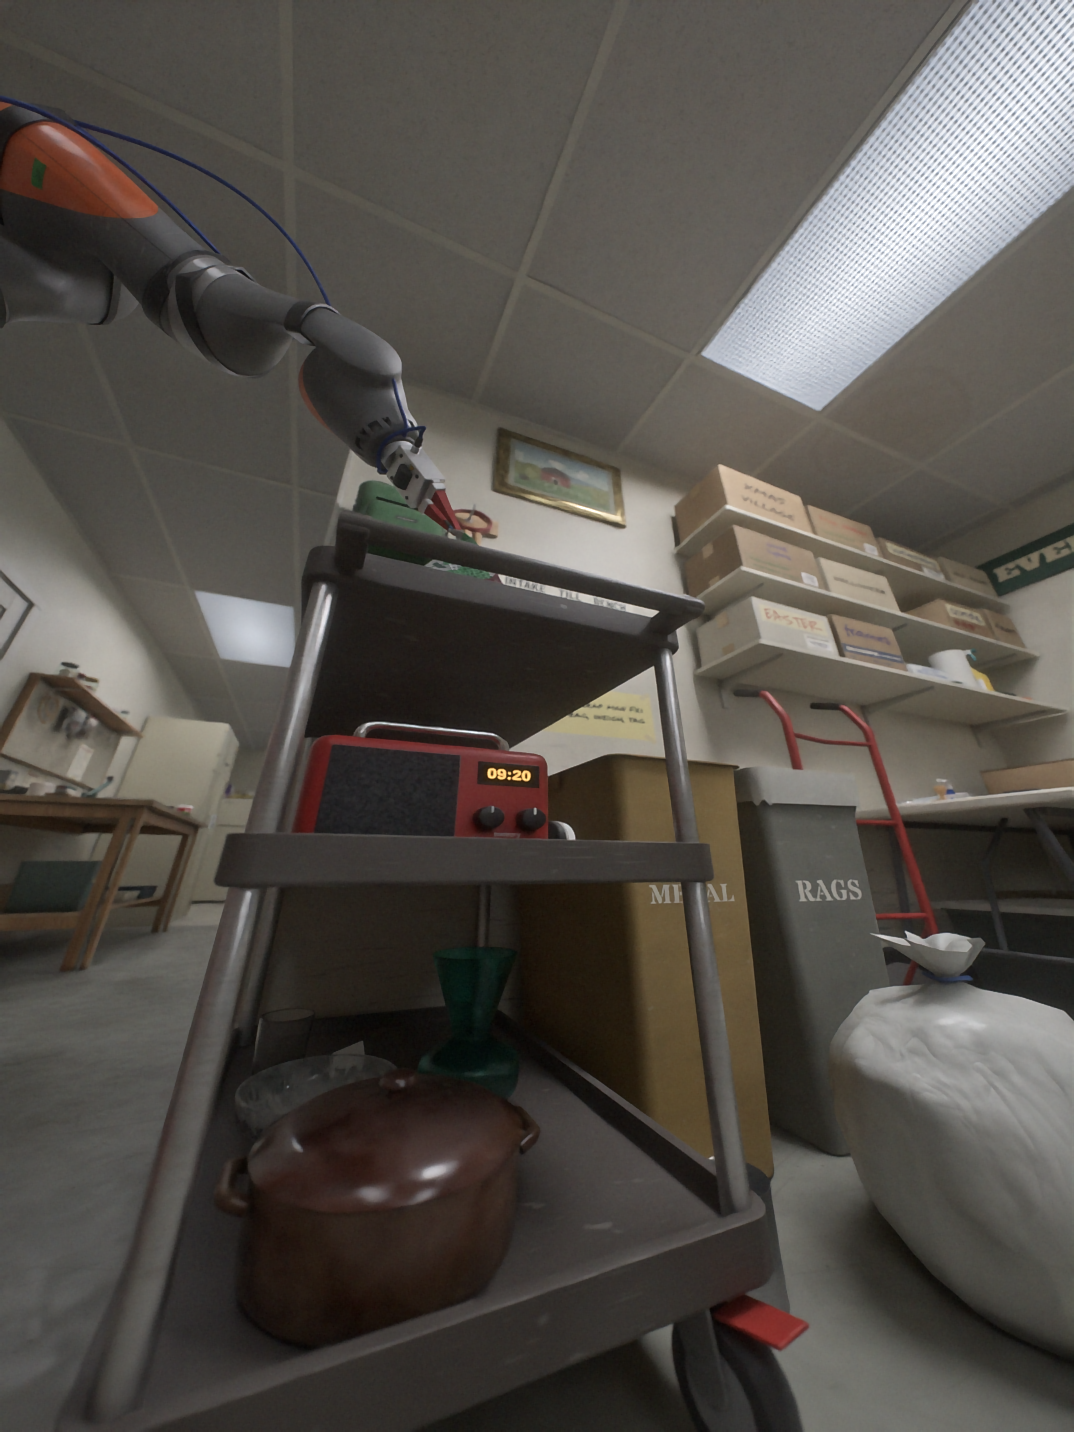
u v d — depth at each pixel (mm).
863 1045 560
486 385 1802
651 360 1712
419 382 1787
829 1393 389
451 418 1804
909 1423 368
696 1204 435
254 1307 317
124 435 2004
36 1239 551
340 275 1467
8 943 2718
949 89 1114
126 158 1226
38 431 1991
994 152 1213
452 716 932
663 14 1019
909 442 2042
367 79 1103
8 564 2105
